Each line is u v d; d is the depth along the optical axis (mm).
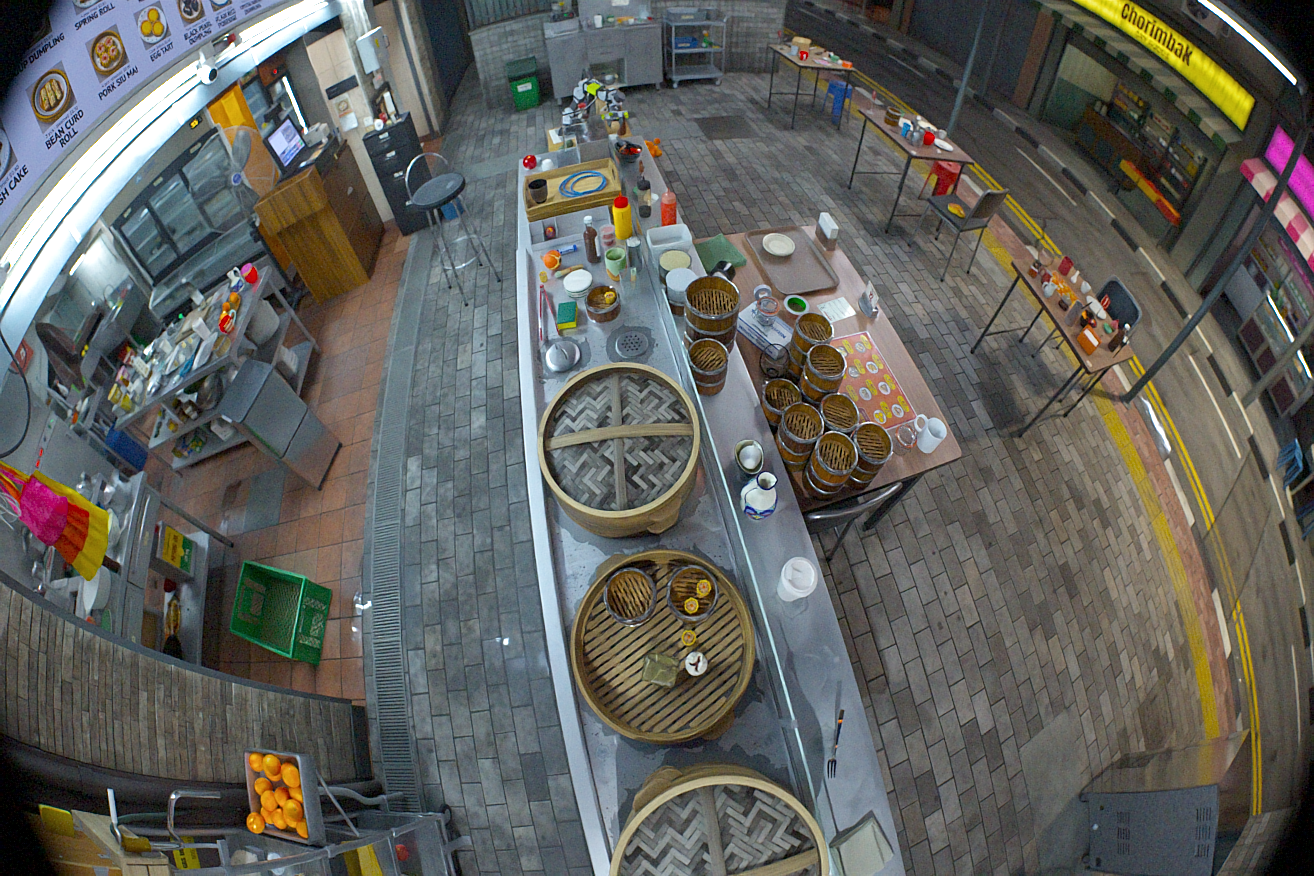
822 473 1218
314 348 2730
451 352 2698
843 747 918
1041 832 1170
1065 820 1158
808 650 1048
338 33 1953
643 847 680
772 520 1225
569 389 1283
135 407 1587
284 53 2758
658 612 1106
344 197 2681
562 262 1778
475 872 1318
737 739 950
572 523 1236
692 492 1273
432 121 4341
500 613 1923
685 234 1745
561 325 1573
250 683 1054
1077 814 1150
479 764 1577
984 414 2372
